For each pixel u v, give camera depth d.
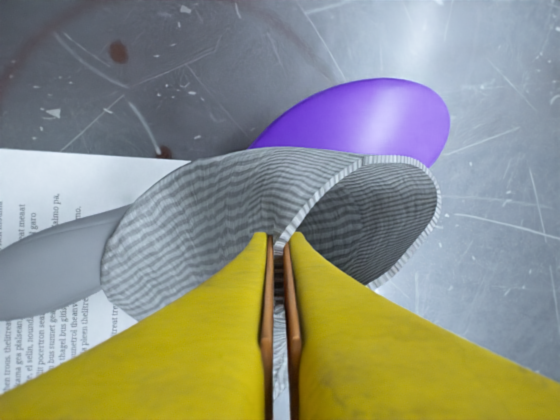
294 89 0.247
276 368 0.206
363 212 0.168
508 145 0.267
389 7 0.251
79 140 0.233
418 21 0.254
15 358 0.235
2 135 0.227
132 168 0.237
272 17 0.242
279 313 0.101
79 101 0.231
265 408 0.058
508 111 0.266
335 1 0.247
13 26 0.225
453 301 0.269
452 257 0.267
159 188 0.192
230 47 0.240
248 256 0.090
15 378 0.236
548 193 0.273
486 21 0.260
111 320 0.241
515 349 0.278
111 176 0.235
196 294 0.069
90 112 0.233
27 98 0.228
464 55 0.259
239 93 0.243
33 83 0.228
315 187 0.110
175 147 0.240
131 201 0.238
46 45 0.227
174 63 0.237
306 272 0.079
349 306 0.063
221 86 0.241
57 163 0.231
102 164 0.234
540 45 0.266
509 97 0.265
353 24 0.249
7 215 0.230
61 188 0.232
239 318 0.060
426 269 0.265
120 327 0.242
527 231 0.273
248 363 0.050
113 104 0.234
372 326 0.057
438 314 0.269
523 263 0.274
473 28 0.259
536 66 0.266
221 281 0.075
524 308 0.277
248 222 0.129
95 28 0.230
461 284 0.269
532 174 0.271
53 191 0.232
